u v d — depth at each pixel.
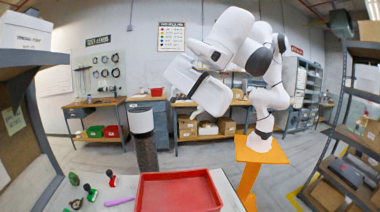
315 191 0.800
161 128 1.872
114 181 0.362
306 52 2.591
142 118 1.033
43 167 0.243
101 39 1.720
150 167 1.202
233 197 0.345
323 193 0.692
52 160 0.312
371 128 0.317
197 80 0.284
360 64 1.420
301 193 0.922
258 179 1.395
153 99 1.715
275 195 1.089
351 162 1.076
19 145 0.159
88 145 1.975
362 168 0.787
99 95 2.019
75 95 1.910
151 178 0.406
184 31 1.978
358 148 0.398
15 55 0.058
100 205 0.267
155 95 1.796
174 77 0.326
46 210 0.149
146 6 1.698
